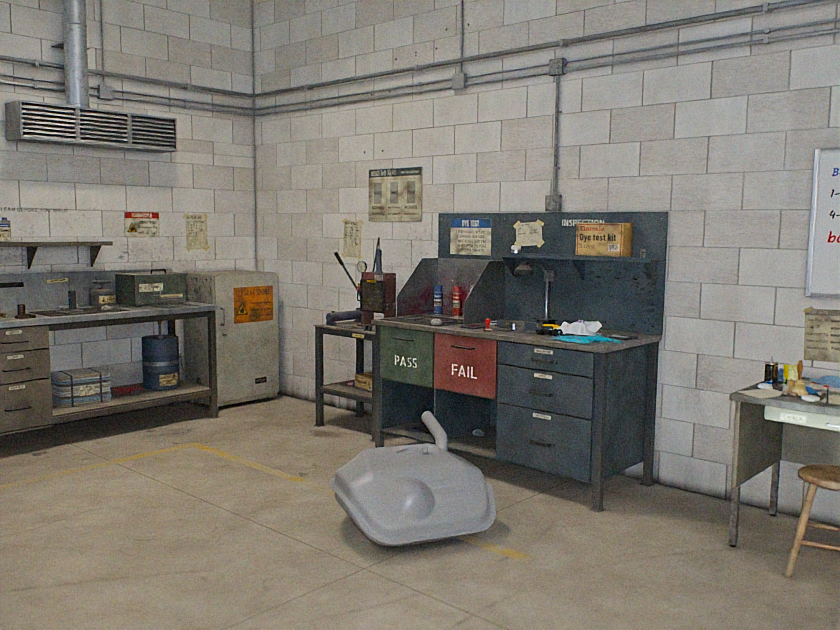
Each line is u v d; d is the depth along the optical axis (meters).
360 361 6.306
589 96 4.856
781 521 4.158
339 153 6.402
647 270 4.667
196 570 3.507
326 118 6.474
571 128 4.958
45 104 5.527
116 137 5.945
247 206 7.145
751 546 3.827
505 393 4.623
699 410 4.549
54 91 5.809
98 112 5.835
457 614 3.129
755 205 4.245
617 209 4.793
